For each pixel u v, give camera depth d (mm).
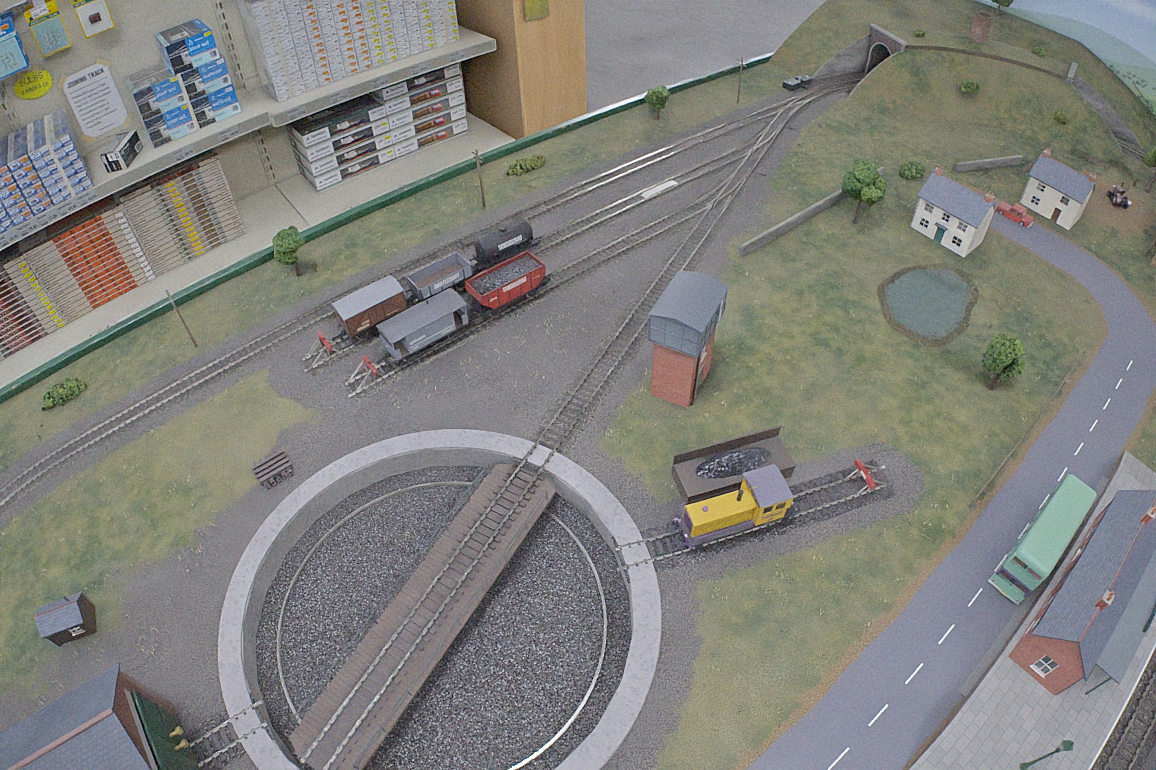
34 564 521
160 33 1678
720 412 628
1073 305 719
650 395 645
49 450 615
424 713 471
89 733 327
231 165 2109
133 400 661
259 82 2005
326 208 2114
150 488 582
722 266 775
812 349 679
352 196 2155
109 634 479
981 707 410
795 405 629
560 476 583
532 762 445
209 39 1644
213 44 1660
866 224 832
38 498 573
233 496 576
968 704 413
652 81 3127
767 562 520
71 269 1710
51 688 443
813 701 441
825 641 471
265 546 539
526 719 467
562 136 1005
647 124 1025
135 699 381
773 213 849
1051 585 468
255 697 459
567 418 628
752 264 777
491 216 860
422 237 834
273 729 457
